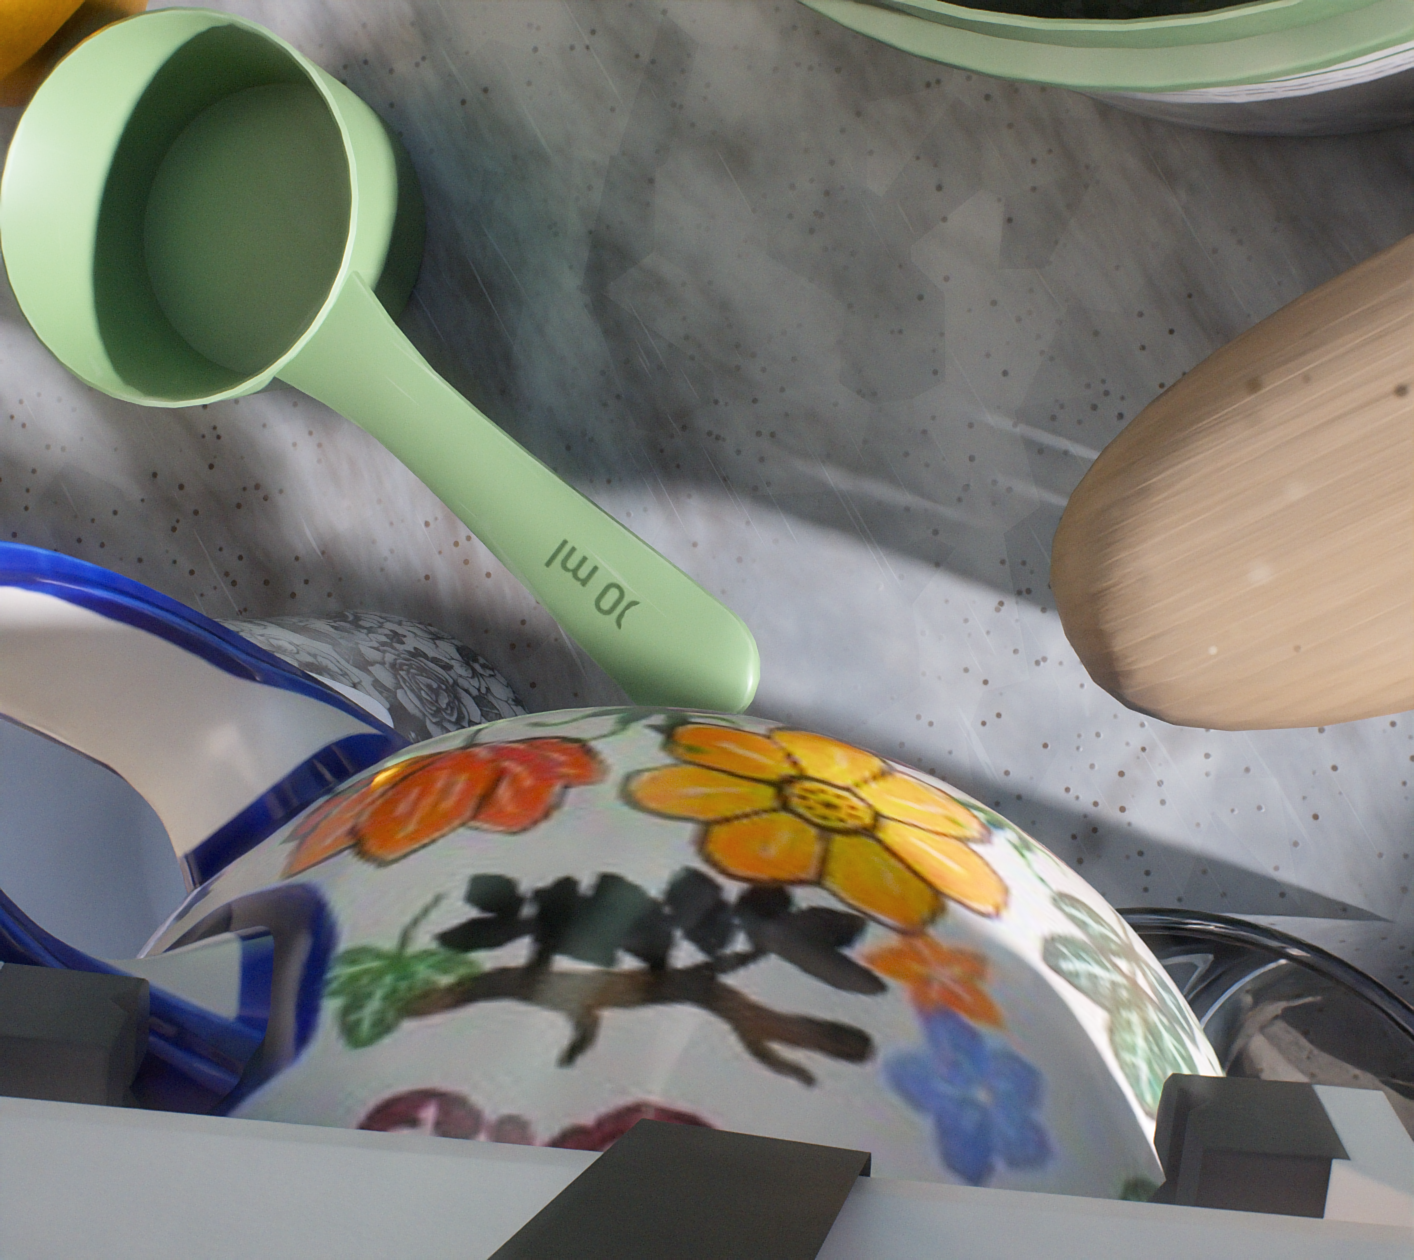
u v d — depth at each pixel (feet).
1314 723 1.477
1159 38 1.325
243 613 1.922
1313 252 1.715
